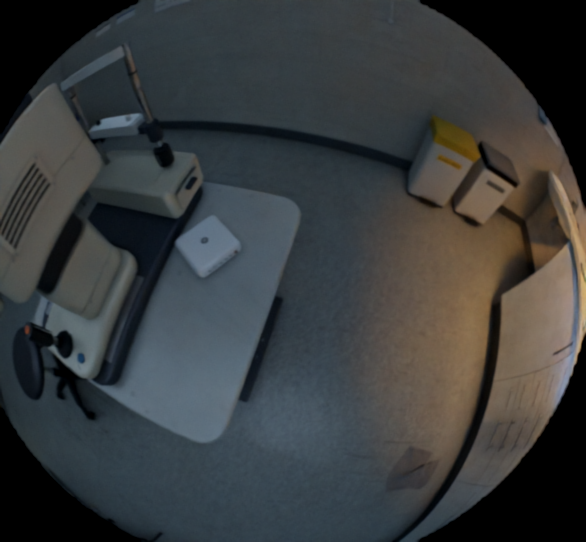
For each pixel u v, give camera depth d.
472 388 1.008
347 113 1.364
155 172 0.460
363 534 0.644
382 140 1.461
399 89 1.057
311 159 1.620
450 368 1.072
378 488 0.827
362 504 0.786
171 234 0.494
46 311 0.422
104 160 0.471
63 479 0.567
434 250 1.344
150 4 0.477
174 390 0.410
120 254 0.432
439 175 1.239
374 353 1.132
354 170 1.582
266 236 0.531
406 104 1.134
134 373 0.419
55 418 0.903
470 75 0.681
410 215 1.440
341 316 1.209
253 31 0.920
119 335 0.408
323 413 1.029
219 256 0.481
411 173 1.454
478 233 1.396
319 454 0.944
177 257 0.516
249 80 1.301
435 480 0.785
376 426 0.986
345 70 1.071
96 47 0.796
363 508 0.770
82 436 0.893
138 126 0.356
